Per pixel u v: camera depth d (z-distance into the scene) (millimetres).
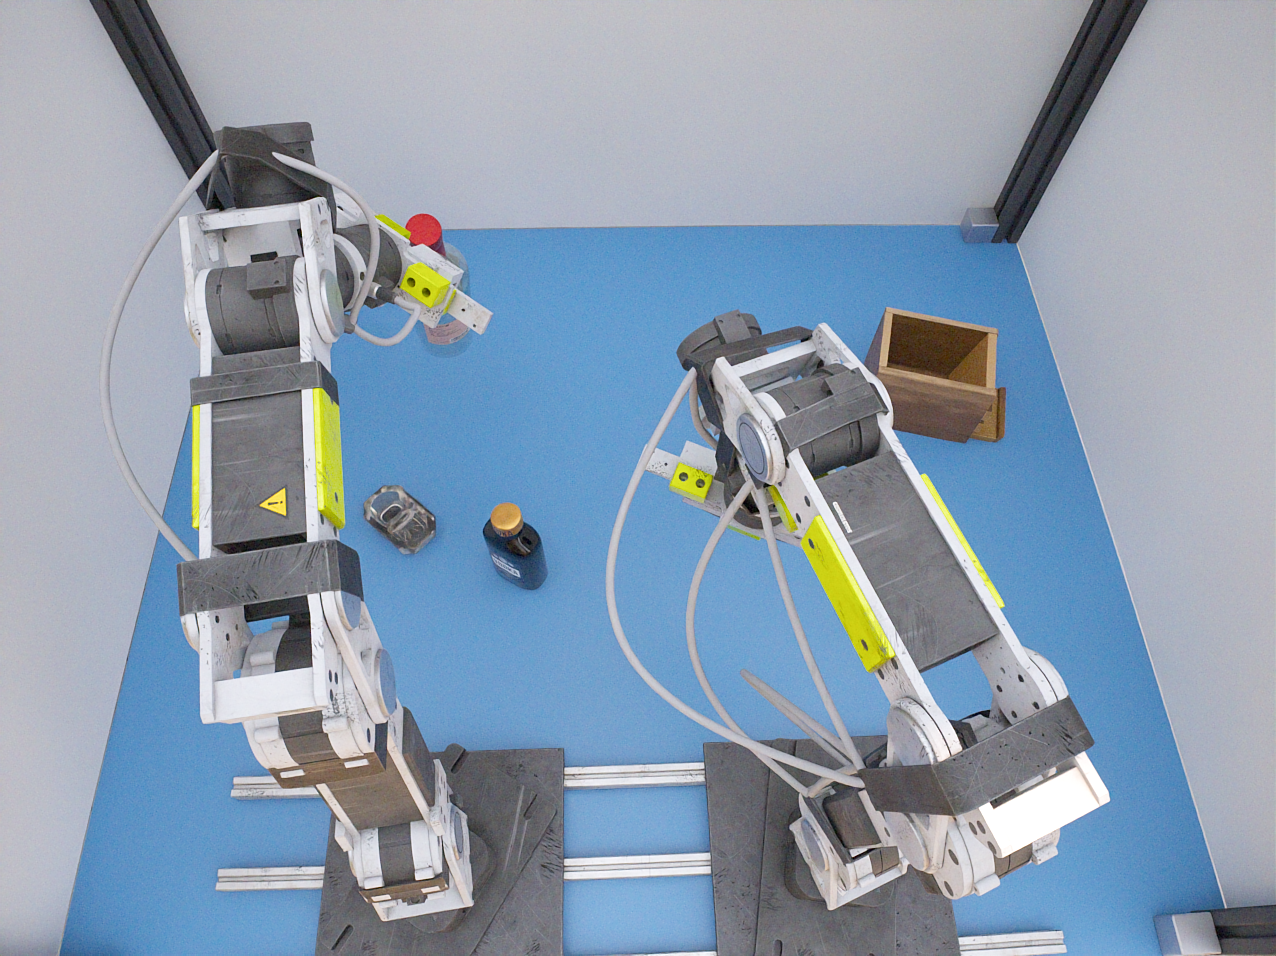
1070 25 981
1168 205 896
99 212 884
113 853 826
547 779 847
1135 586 976
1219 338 826
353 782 586
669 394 1101
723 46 992
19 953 730
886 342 1013
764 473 491
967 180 1186
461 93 1032
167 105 990
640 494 1031
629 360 1126
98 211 883
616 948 800
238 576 441
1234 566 813
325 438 478
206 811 847
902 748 437
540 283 1185
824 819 622
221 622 451
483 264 1199
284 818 847
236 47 963
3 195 739
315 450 472
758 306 1175
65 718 810
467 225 1224
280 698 431
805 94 1054
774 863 806
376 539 994
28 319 772
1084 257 1065
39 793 768
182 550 513
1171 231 893
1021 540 1015
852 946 773
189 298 493
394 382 1100
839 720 514
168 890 812
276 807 851
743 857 817
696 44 988
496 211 1203
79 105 850
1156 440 931
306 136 556
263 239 556
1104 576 995
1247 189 780
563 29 965
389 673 530
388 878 640
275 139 538
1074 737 414
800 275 1203
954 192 1205
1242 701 804
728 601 969
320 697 429
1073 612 973
